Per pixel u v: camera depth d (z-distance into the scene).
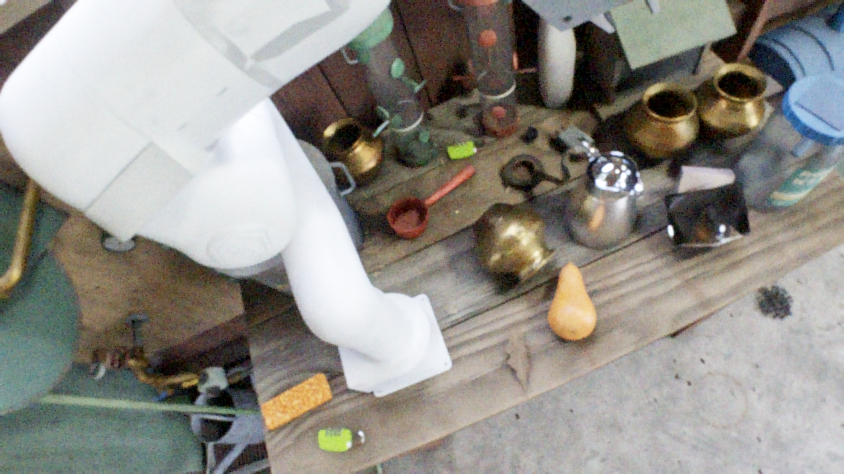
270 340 0.706
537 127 0.770
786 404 1.142
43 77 0.140
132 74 0.141
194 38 0.140
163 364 1.571
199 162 0.181
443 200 0.747
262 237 0.238
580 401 1.287
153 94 0.148
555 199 0.699
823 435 1.083
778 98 1.532
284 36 0.151
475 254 0.689
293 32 0.151
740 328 1.263
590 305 0.561
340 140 0.792
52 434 0.968
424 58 0.849
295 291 0.419
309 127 0.886
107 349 1.116
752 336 1.244
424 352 0.562
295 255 0.425
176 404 0.884
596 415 1.259
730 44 1.095
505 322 0.630
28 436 0.908
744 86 0.642
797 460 1.075
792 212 0.597
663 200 0.655
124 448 1.154
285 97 0.799
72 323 0.632
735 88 0.655
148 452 1.229
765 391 1.171
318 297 0.396
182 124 0.162
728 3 0.999
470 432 1.321
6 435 0.861
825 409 1.109
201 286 1.038
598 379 1.302
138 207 0.174
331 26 0.156
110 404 0.722
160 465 1.249
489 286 0.660
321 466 0.597
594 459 1.208
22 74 0.144
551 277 0.644
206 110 0.163
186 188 0.200
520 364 0.590
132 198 0.171
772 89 1.280
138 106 0.148
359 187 0.802
